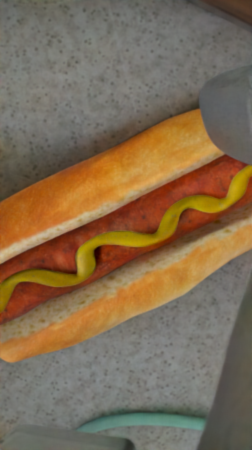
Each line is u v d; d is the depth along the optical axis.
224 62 0.326
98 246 0.293
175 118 0.305
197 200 0.290
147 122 0.329
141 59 0.322
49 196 0.297
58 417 0.357
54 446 0.110
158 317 0.350
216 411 0.079
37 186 0.304
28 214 0.294
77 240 0.293
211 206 0.290
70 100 0.324
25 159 0.328
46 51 0.318
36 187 0.304
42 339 0.297
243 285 0.350
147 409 0.360
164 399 0.360
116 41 0.320
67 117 0.325
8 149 0.326
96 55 0.320
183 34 0.321
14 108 0.322
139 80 0.324
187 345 0.354
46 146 0.327
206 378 0.359
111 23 0.318
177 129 0.298
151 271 0.297
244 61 0.326
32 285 0.292
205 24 0.321
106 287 0.298
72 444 0.110
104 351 0.351
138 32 0.319
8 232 0.292
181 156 0.290
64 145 0.328
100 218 0.297
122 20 0.318
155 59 0.323
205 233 0.299
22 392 0.353
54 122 0.325
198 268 0.301
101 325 0.304
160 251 0.302
